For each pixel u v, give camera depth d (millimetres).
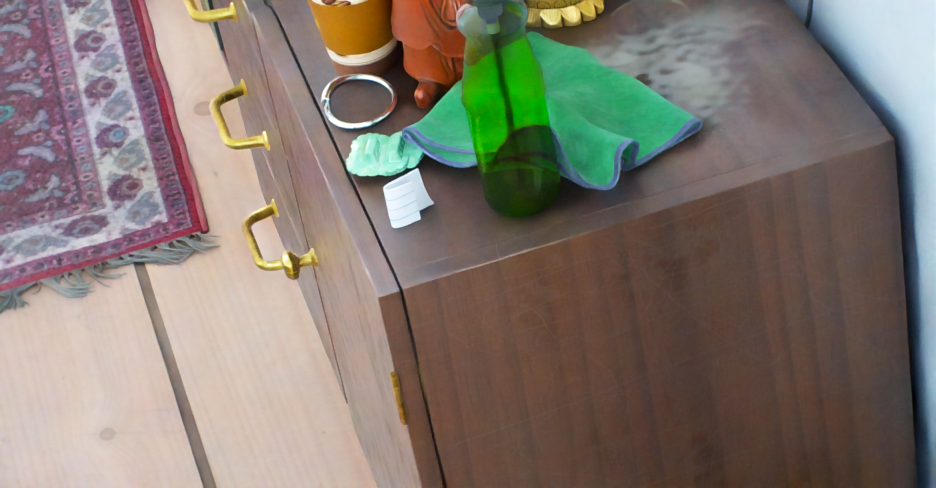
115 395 2754
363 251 1860
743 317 1920
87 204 3039
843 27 1955
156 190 3039
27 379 2801
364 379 2146
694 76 1966
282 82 2059
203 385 2744
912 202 1918
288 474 2608
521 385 1896
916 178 1891
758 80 1949
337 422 2660
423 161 1935
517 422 1916
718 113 1923
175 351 2799
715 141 1895
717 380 1949
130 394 2752
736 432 1985
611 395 1927
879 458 2046
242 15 2260
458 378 1875
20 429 2734
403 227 1872
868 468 2049
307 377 2727
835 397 1994
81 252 2964
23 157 3143
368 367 2070
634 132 1912
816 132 1884
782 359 1955
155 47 3302
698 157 1883
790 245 1892
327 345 2460
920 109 1835
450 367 1867
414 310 1828
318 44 2090
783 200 1866
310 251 2265
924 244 1920
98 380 2779
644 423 1953
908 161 1898
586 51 2001
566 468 1956
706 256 1876
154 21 3363
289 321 2809
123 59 3288
